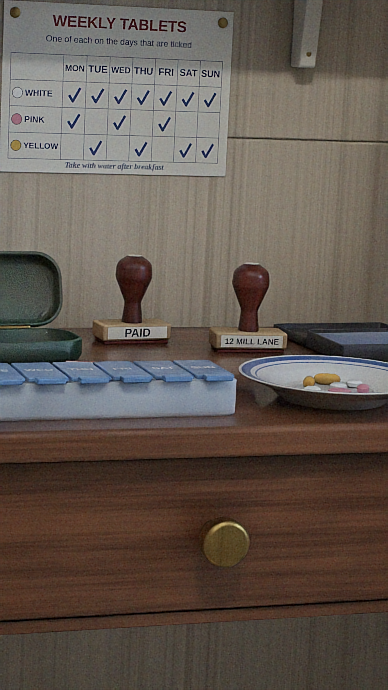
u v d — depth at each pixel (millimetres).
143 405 1216
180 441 1195
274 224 1636
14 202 1558
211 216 1616
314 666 1734
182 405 1226
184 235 1612
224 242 1625
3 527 1191
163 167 1592
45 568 1205
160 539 1227
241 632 1703
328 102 1630
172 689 1692
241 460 1235
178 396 1224
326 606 1283
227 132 1604
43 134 1553
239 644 1705
